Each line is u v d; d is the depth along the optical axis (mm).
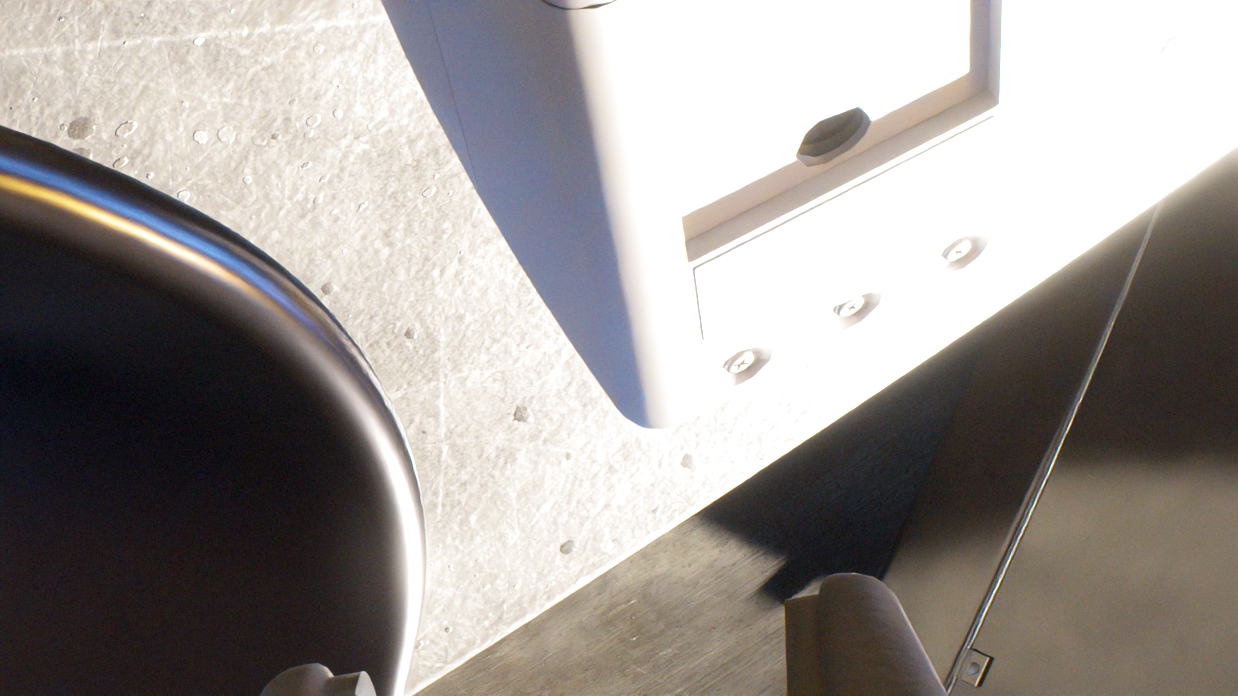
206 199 249
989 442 1450
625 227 186
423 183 256
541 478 288
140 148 243
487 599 298
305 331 158
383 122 249
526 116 186
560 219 194
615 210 184
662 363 203
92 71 236
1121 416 1381
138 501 169
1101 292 1422
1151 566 1331
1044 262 290
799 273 199
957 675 1405
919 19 181
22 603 175
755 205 193
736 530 1754
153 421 164
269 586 174
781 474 1731
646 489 294
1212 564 1300
